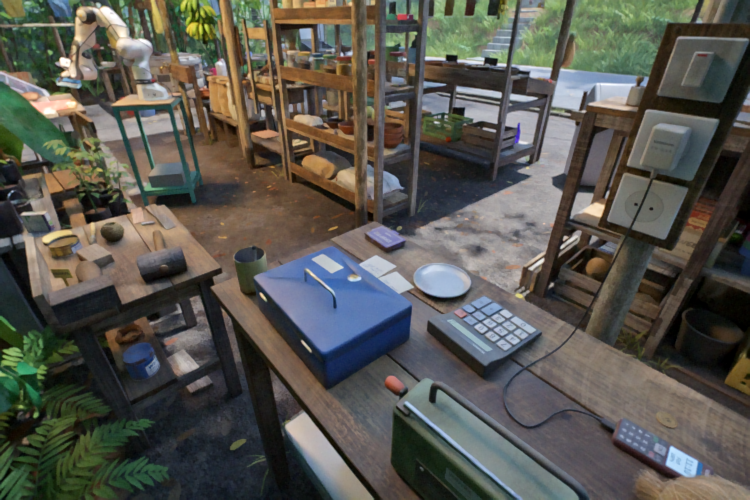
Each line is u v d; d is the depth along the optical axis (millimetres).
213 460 1287
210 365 1378
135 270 1183
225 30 3157
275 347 694
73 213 2005
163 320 1880
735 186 1298
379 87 2205
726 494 376
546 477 375
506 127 3734
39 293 909
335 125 3056
